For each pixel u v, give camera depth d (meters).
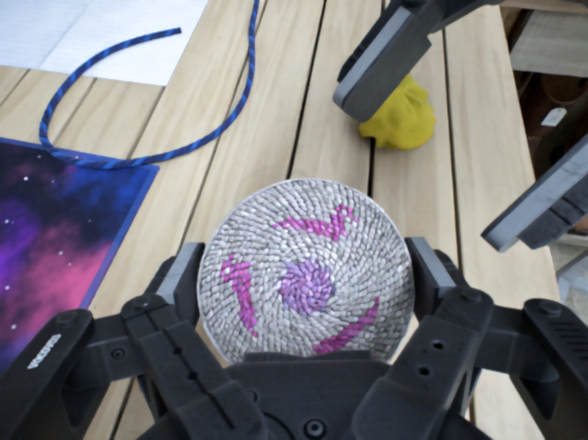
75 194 0.254
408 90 0.272
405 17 0.132
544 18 0.617
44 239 0.236
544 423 0.099
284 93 0.313
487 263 0.237
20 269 0.226
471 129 0.296
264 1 0.383
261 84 0.318
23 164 0.266
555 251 1.267
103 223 0.243
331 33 0.357
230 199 0.258
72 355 0.100
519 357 0.109
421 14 0.134
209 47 0.342
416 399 0.073
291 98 0.310
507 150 0.286
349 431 0.076
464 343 0.089
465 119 0.302
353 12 0.375
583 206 0.104
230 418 0.070
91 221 0.243
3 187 0.256
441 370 0.082
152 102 0.305
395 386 0.076
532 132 1.087
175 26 0.357
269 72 0.326
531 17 0.619
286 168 0.273
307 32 0.357
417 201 0.260
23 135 0.284
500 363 0.111
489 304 0.110
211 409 0.072
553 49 0.655
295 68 0.330
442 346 0.089
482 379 0.202
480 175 0.273
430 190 0.265
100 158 0.270
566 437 0.090
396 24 0.133
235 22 0.363
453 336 0.091
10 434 0.078
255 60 0.334
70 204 0.250
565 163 0.104
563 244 1.281
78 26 0.353
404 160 0.279
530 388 0.108
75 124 0.290
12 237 0.236
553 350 0.095
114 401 0.193
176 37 0.348
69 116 0.296
